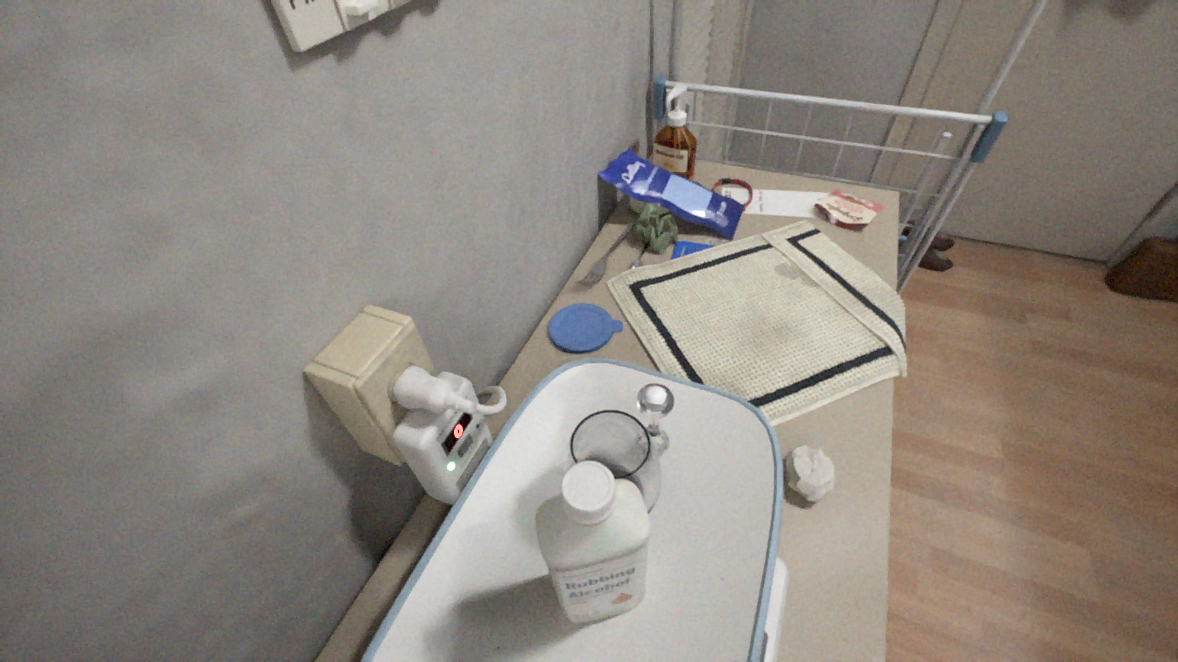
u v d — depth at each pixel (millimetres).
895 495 1340
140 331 273
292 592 429
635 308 736
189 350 300
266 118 307
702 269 783
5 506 240
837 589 474
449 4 425
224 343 319
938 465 1391
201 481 328
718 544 447
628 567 347
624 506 321
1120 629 1110
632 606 420
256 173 310
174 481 311
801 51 1797
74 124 228
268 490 379
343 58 345
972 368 1606
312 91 331
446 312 534
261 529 382
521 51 540
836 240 824
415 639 403
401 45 389
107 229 249
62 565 267
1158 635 1099
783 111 1959
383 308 444
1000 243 1989
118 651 306
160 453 299
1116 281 1773
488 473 489
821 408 609
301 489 409
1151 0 1394
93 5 224
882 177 1972
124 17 235
